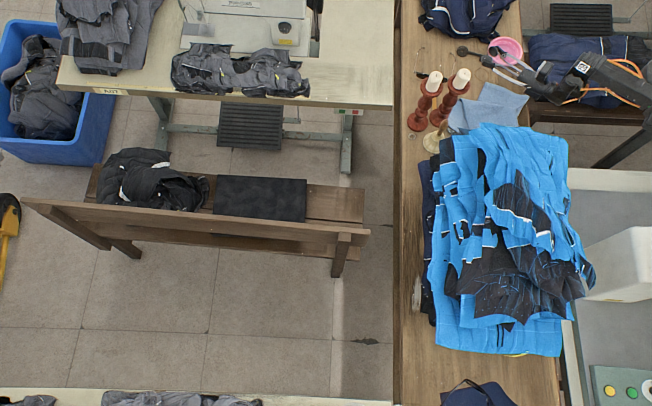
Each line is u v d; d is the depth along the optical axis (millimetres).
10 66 2393
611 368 1436
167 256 2353
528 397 1470
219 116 2493
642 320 1513
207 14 1778
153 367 2186
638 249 1291
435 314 1357
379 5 1947
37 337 2223
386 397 2160
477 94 1818
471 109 1772
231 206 1922
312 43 1929
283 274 2333
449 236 1340
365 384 2176
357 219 1960
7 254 2346
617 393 1414
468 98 1811
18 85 2213
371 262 2361
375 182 2503
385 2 1952
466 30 1851
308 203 1980
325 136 2514
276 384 2169
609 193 1650
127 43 1670
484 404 1459
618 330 1501
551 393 1475
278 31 1794
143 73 1821
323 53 1867
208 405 1392
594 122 2474
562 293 1224
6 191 2450
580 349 1489
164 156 1851
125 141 2554
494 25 1905
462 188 1301
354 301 2296
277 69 1750
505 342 1281
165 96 1826
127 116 2603
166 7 1922
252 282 2318
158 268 2333
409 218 1649
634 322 1510
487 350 1308
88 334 2229
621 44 2089
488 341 1293
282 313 2272
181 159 2526
